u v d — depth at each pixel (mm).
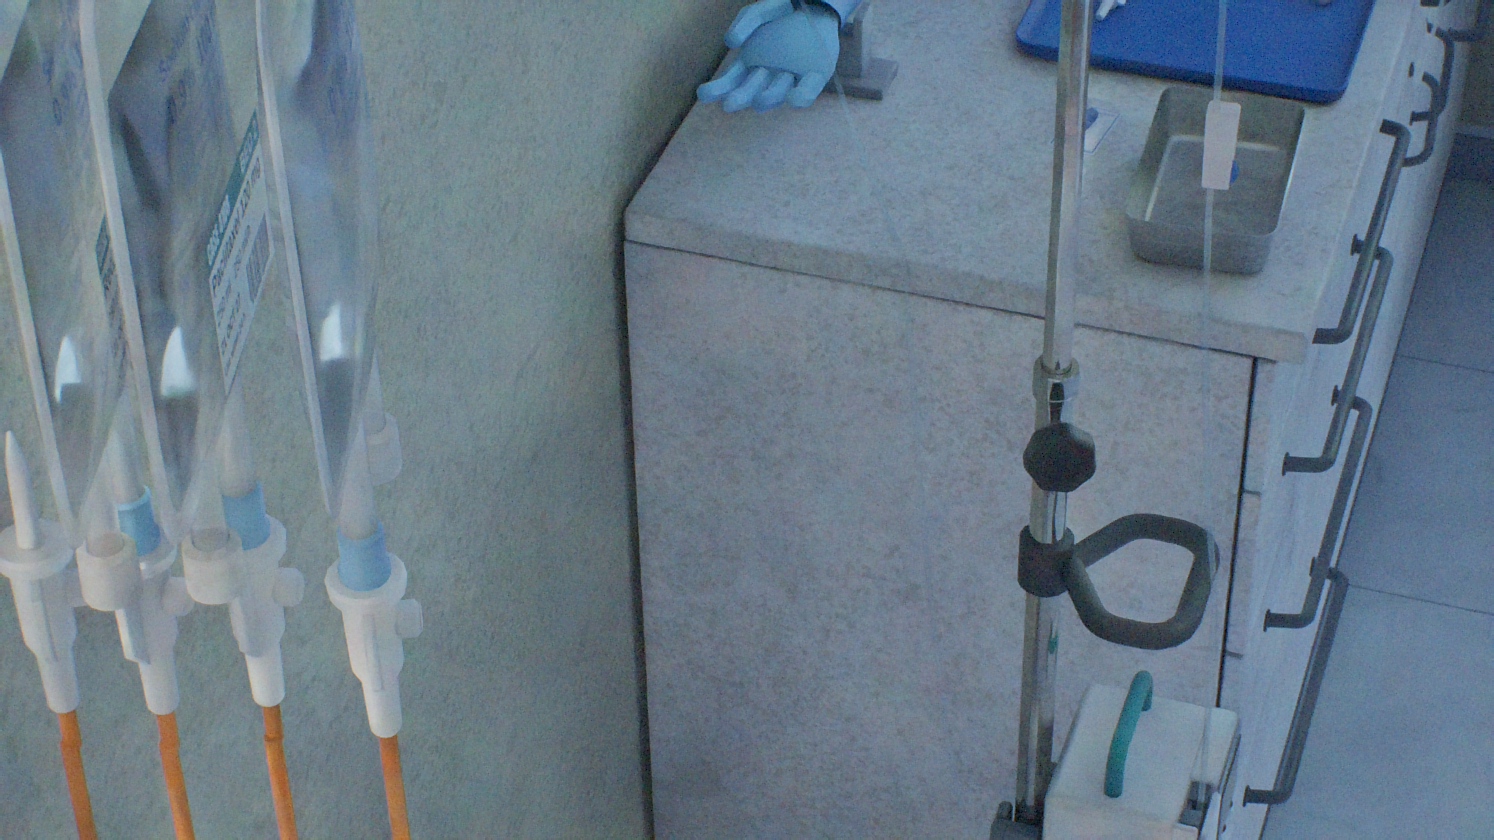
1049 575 1989
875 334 2368
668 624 2641
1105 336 2293
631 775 2745
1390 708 3211
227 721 1866
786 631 2596
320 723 2011
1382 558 3405
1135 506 2381
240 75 1718
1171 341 2279
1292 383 2389
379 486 2034
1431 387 3654
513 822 2443
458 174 2066
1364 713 3205
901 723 2615
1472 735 3175
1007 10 2617
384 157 1938
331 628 1999
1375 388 3339
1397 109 2896
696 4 2506
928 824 2679
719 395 2462
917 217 2365
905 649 2560
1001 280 2298
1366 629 3311
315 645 1978
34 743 1629
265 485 1855
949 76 2532
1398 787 3117
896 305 2344
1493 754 3152
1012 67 2541
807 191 2398
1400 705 3214
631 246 2400
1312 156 2422
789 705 2649
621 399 2509
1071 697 2528
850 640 2576
